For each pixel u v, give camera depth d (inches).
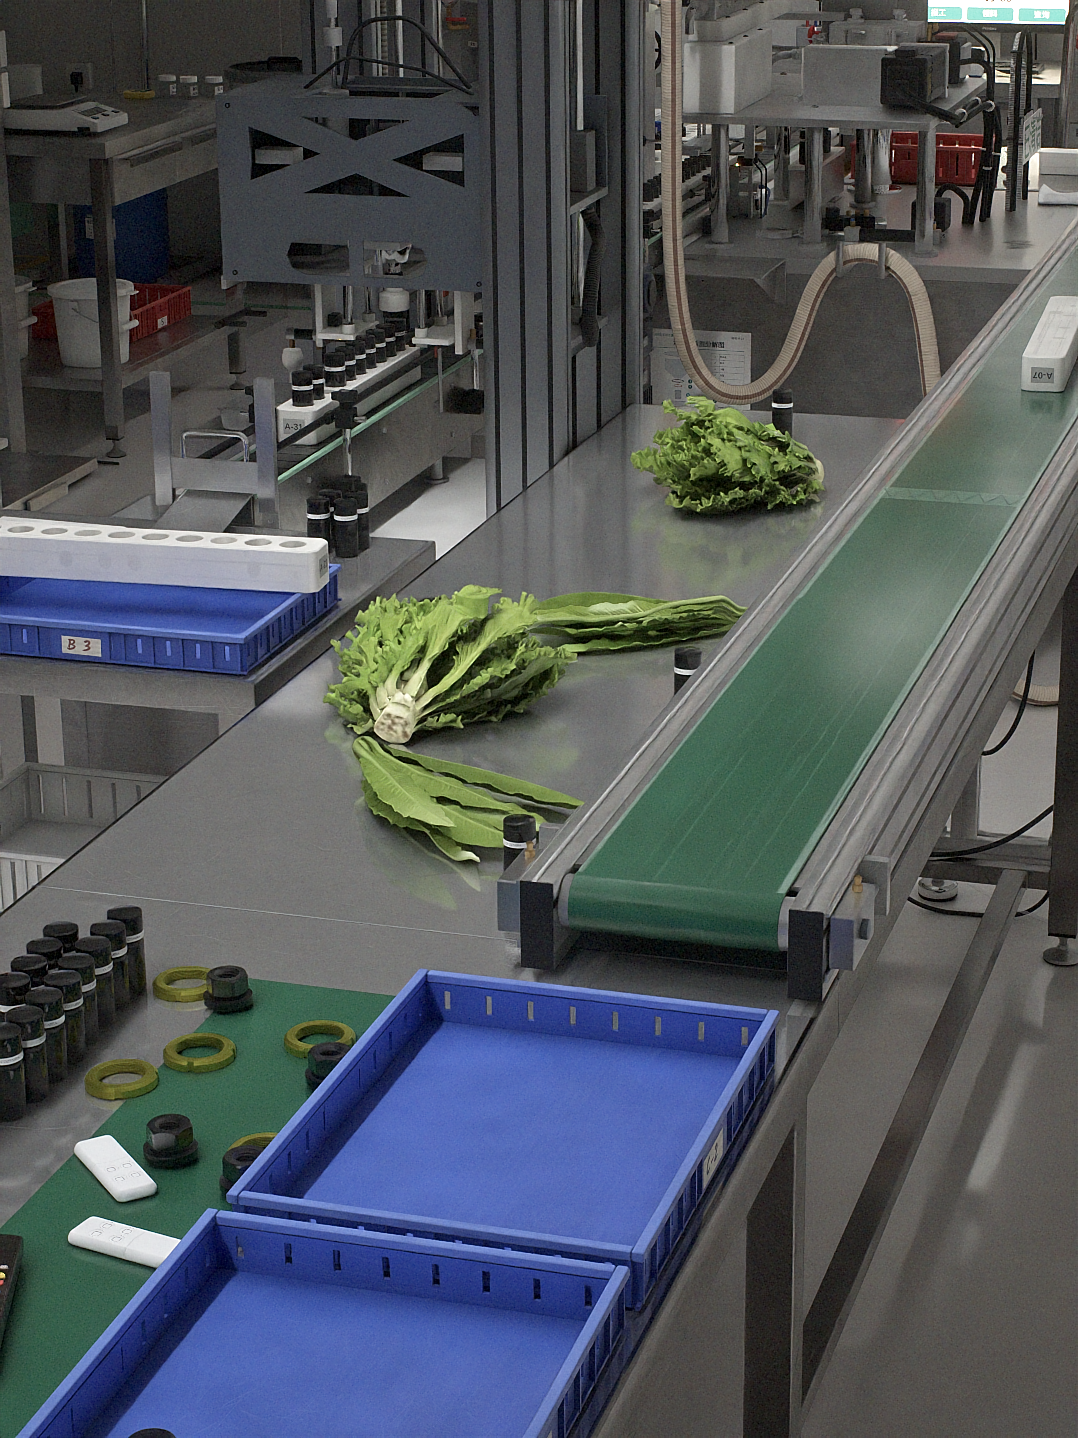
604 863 99.81
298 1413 73.79
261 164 177.56
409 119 167.76
